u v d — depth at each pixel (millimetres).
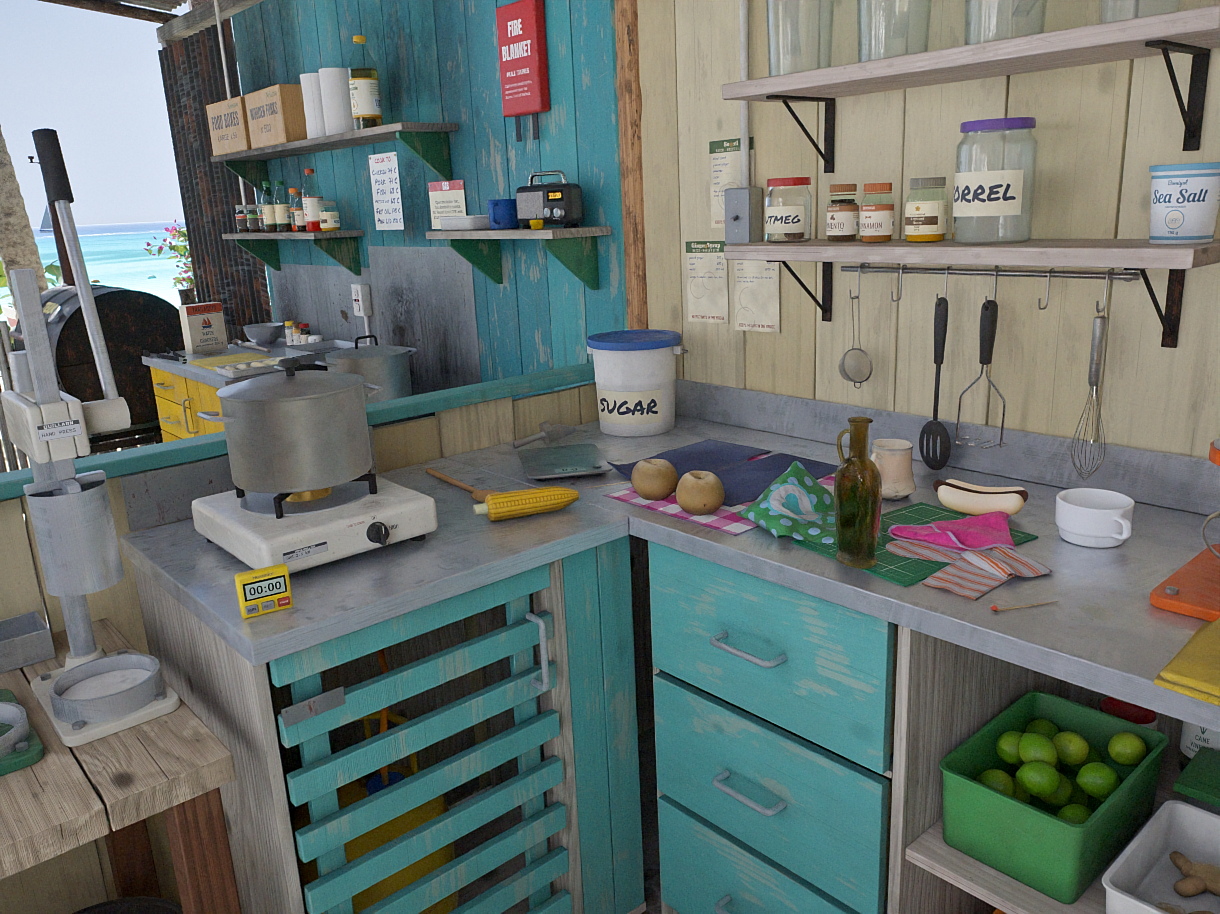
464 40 2831
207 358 3738
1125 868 1235
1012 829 1288
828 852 1459
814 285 2001
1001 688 1516
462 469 1957
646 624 2542
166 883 1849
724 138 2096
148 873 1696
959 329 1772
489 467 1962
